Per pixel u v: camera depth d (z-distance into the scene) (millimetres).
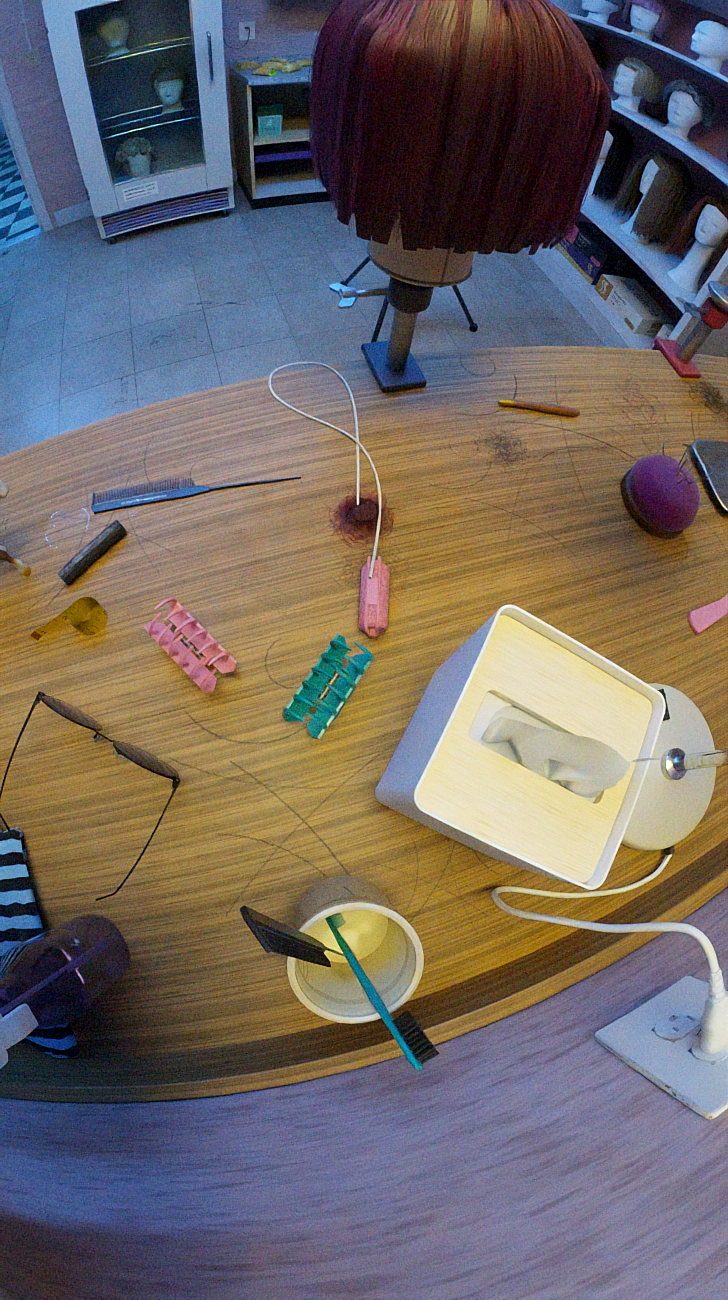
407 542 466
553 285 1900
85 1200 138
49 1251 83
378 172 220
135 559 450
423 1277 80
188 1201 149
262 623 438
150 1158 192
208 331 1674
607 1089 173
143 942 358
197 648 410
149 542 456
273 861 384
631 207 1363
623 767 223
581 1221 86
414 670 432
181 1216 135
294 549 459
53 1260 76
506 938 370
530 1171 133
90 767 397
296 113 1722
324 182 292
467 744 272
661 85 745
